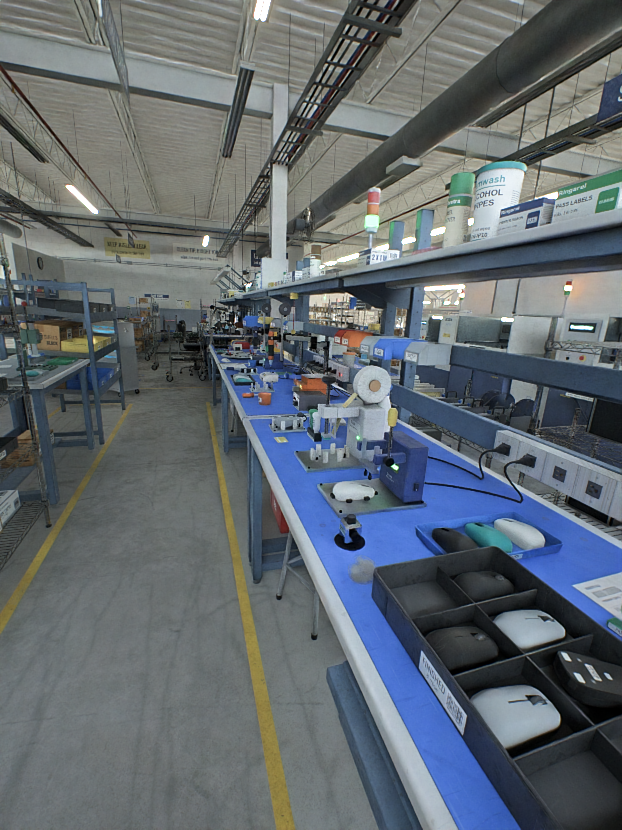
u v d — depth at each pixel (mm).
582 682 496
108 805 1088
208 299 14996
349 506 1006
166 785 1138
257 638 1658
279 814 1083
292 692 1431
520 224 846
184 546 2268
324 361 2500
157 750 1226
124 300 14169
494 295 5359
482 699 478
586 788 420
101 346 3927
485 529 875
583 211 711
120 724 1297
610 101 2376
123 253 13743
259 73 5367
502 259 858
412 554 836
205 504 2757
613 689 495
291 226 9628
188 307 14865
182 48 4974
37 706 1343
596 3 2428
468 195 1046
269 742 1262
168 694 1404
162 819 1063
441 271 1066
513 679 543
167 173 9664
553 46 2759
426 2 4076
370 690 535
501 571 756
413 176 9114
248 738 1272
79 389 3696
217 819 1068
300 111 4919
